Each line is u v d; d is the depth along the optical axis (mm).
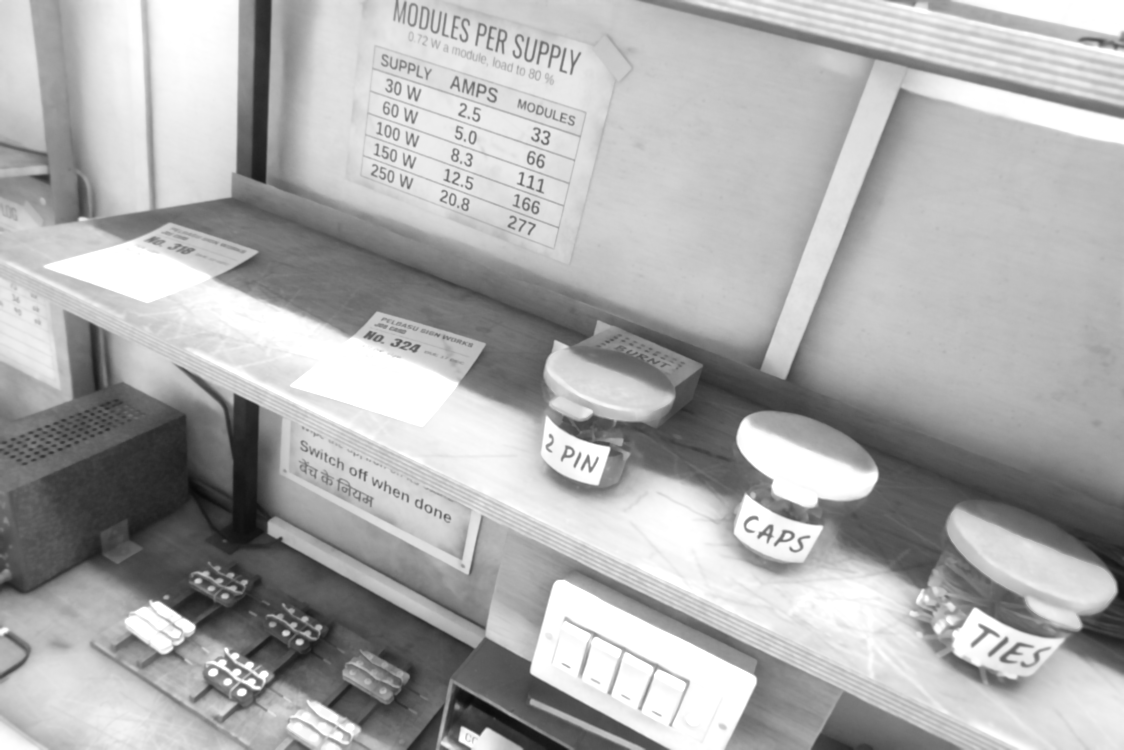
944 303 662
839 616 467
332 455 1050
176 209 827
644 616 496
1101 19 551
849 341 707
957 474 662
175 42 916
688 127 700
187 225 794
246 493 1098
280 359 592
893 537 560
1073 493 628
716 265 735
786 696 485
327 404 550
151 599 997
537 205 790
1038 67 299
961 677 443
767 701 493
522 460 542
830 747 702
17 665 870
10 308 1204
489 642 724
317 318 669
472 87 774
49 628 926
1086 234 600
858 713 846
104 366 1186
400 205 863
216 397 1105
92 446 983
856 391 721
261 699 895
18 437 967
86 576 1007
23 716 825
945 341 672
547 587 538
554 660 519
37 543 943
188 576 1034
